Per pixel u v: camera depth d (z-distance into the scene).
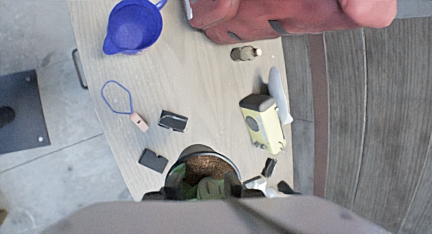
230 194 0.113
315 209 0.056
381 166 0.442
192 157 0.218
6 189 0.856
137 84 0.439
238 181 0.119
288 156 0.747
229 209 0.061
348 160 0.541
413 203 0.367
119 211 0.058
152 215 0.055
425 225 0.338
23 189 0.915
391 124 0.394
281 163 0.734
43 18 0.832
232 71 0.553
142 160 0.454
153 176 0.499
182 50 0.474
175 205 0.068
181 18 0.456
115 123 0.431
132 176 0.471
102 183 1.174
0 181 0.833
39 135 0.929
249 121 0.581
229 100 0.567
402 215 0.399
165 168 0.511
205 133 0.549
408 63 0.318
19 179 0.898
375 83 0.405
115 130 0.433
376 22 0.199
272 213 0.055
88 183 1.128
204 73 0.514
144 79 0.445
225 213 0.057
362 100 0.451
